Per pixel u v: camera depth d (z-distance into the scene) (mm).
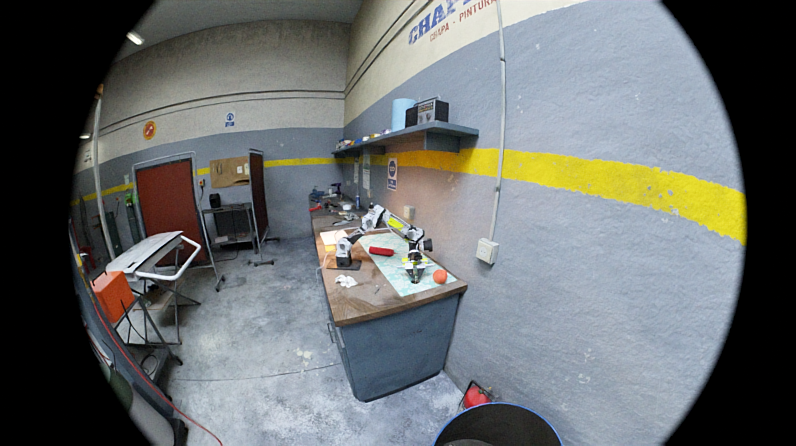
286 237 3928
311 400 1061
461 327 1197
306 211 3994
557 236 646
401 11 1367
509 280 863
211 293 1920
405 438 874
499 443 729
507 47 658
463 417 687
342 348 896
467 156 1025
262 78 2790
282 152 3448
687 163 214
